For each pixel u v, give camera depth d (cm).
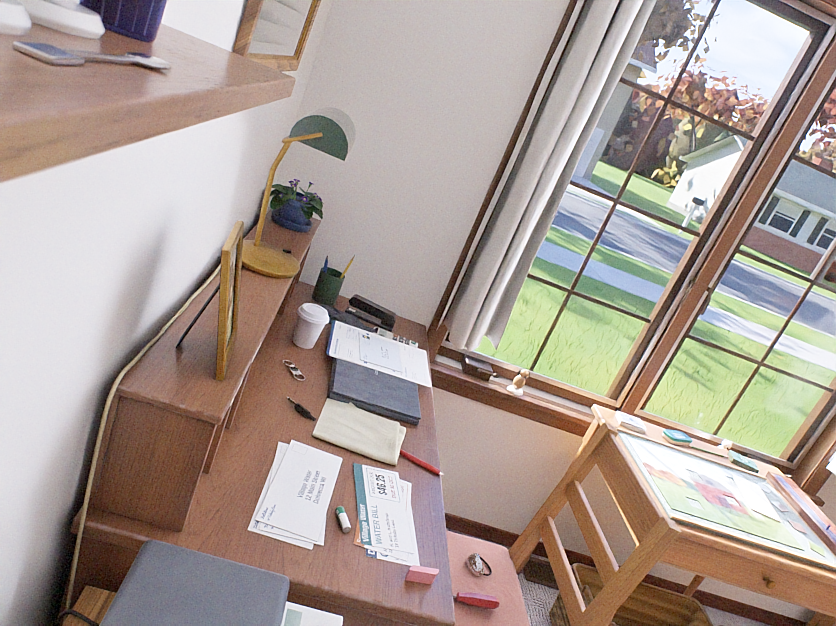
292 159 190.1
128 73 28.7
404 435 140.3
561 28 177.6
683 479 182.7
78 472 89.2
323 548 101.0
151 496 90.5
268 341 156.5
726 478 195.4
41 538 82.8
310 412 132.8
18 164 17.5
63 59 24.6
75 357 71.3
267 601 81.1
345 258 202.0
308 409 135.8
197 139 89.3
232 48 90.6
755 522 175.3
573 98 168.4
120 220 70.1
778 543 169.8
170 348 95.7
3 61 21.6
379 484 121.1
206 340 101.9
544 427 227.6
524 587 228.1
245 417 124.5
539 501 239.6
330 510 109.6
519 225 184.9
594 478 236.5
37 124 17.7
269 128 145.8
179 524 92.4
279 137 166.3
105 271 71.1
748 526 171.4
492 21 177.8
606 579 129.3
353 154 190.1
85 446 88.0
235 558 92.5
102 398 88.0
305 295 192.0
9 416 59.2
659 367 225.6
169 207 87.4
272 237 160.5
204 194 105.2
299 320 158.1
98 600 89.0
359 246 200.7
